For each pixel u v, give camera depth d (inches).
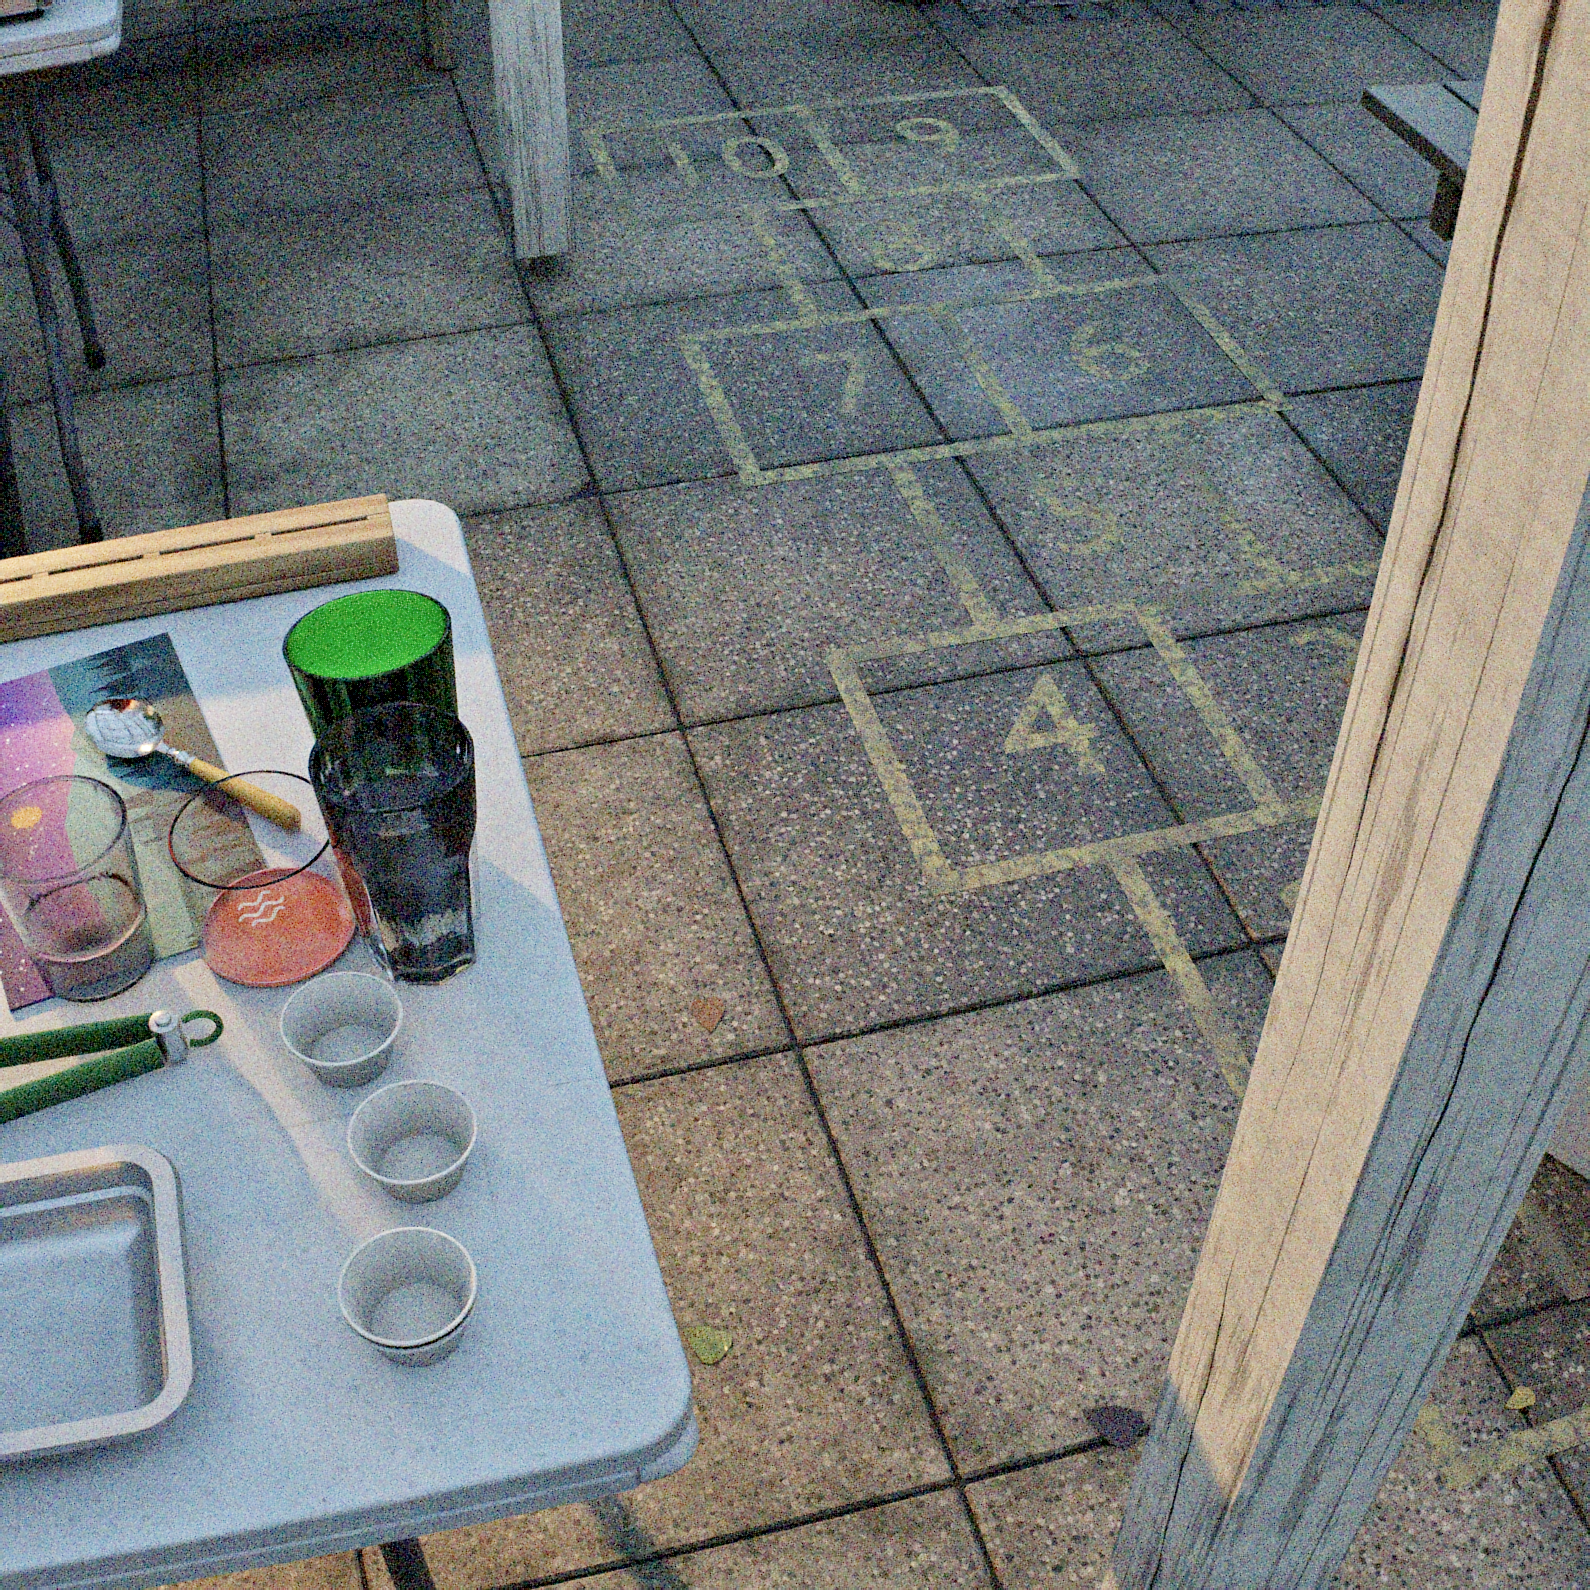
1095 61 150.27
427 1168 36.97
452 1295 34.60
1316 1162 31.14
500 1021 39.78
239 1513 31.50
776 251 124.99
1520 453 22.08
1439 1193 30.62
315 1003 38.97
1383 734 26.60
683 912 82.06
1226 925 81.86
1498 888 25.33
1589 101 19.35
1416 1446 63.83
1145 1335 67.26
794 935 81.18
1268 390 113.44
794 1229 70.49
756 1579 60.36
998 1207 71.29
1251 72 149.74
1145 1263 69.50
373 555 50.14
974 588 98.68
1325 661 94.93
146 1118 37.68
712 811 86.86
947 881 83.56
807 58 149.42
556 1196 36.62
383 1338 33.89
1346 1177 30.13
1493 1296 68.28
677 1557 60.94
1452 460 23.55
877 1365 66.35
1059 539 101.94
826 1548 61.22
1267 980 79.61
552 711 91.34
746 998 78.63
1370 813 27.38
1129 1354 66.69
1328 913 29.23
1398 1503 62.24
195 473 105.88
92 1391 33.06
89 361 113.89
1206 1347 37.47
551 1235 35.97
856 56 149.86
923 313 119.27
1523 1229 70.44
